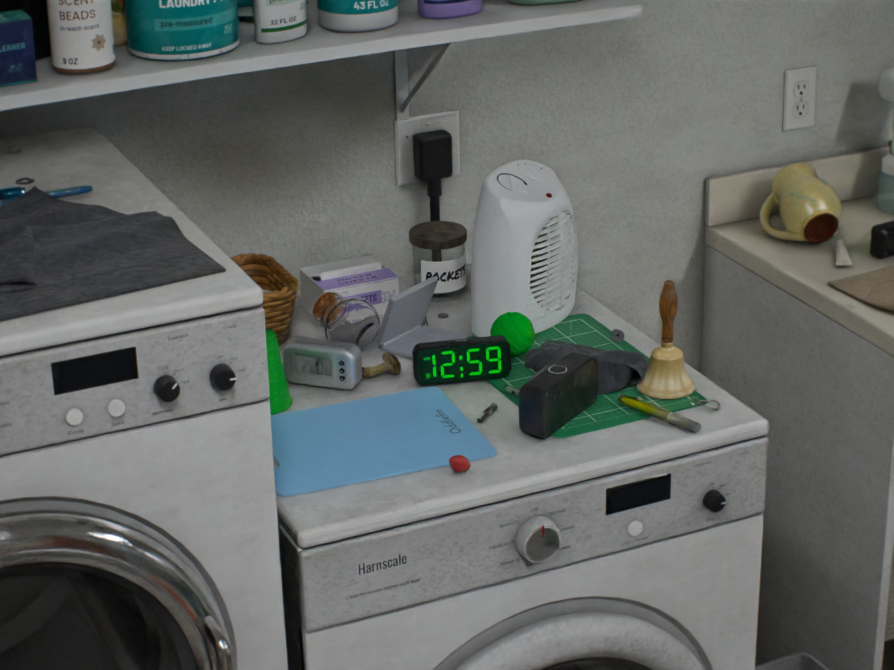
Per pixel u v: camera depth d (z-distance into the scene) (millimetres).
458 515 2530
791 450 3472
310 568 2459
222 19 2678
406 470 2578
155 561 2313
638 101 3447
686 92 3484
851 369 3254
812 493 3434
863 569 3327
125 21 2753
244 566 2420
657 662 2707
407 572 2525
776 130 3598
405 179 3299
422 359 2805
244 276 2326
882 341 3154
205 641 2377
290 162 3202
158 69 2640
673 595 2739
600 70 3392
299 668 2546
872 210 3656
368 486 2547
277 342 2743
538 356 2843
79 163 2727
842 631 3423
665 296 2730
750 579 2792
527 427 2651
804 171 3515
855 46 3609
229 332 2294
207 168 3143
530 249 2912
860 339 3214
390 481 2559
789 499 3508
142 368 2263
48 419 2234
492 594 2601
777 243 3508
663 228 3565
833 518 3386
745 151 3584
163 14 2645
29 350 2198
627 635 2670
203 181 3148
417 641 2576
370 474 2569
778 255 3454
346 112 3214
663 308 2737
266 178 3194
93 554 2270
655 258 3581
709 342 3666
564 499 2592
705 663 2820
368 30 2787
